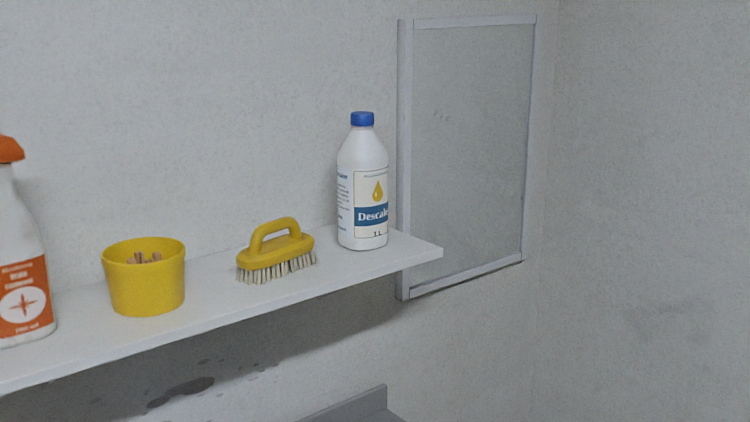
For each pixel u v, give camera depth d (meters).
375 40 1.415
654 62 1.574
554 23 1.742
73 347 0.962
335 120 1.400
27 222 0.941
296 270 1.217
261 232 1.166
